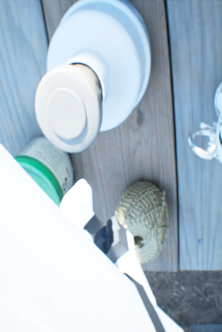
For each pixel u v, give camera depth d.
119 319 0.100
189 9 0.332
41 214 0.094
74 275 0.092
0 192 0.082
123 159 0.439
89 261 0.103
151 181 0.442
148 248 0.402
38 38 0.396
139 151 0.427
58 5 0.371
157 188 0.429
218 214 0.435
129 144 0.427
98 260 0.109
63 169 0.434
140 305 0.118
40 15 0.382
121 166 0.445
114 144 0.433
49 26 0.386
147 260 0.409
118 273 0.117
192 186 0.428
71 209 0.151
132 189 0.427
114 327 0.096
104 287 0.103
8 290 0.069
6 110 0.458
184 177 0.425
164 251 0.490
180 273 1.595
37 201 0.095
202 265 0.482
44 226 0.092
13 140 0.478
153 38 0.359
